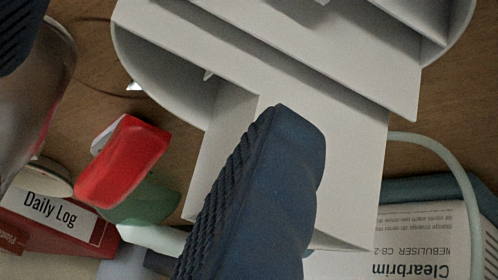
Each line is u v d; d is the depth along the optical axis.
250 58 0.236
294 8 0.234
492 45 0.281
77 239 0.711
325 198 0.235
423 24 0.240
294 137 0.136
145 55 0.252
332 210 0.235
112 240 0.749
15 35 0.139
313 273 0.441
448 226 0.383
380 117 0.264
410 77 0.257
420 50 0.266
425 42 0.265
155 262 0.706
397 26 0.263
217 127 0.265
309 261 0.449
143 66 0.251
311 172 0.136
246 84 0.231
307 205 0.122
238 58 0.233
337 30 0.243
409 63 0.260
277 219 0.110
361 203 0.243
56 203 0.696
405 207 0.415
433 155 0.398
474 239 0.324
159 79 0.262
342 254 0.431
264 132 0.133
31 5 0.137
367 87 0.242
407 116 0.249
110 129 0.467
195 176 0.264
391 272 0.396
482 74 0.304
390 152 0.408
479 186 0.392
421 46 0.267
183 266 0.121
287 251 0.106
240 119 0.242
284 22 0.229
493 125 0.346
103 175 0.440
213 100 0.284
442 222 0.388
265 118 0.143
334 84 0.256
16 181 0.642
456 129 0.360
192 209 0.250
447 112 0.344
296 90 0.243
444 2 0.252
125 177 0.440
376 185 0.251
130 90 0.413
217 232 0.107
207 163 0.257
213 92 0.285
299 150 0.134
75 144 0.540
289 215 0.116
